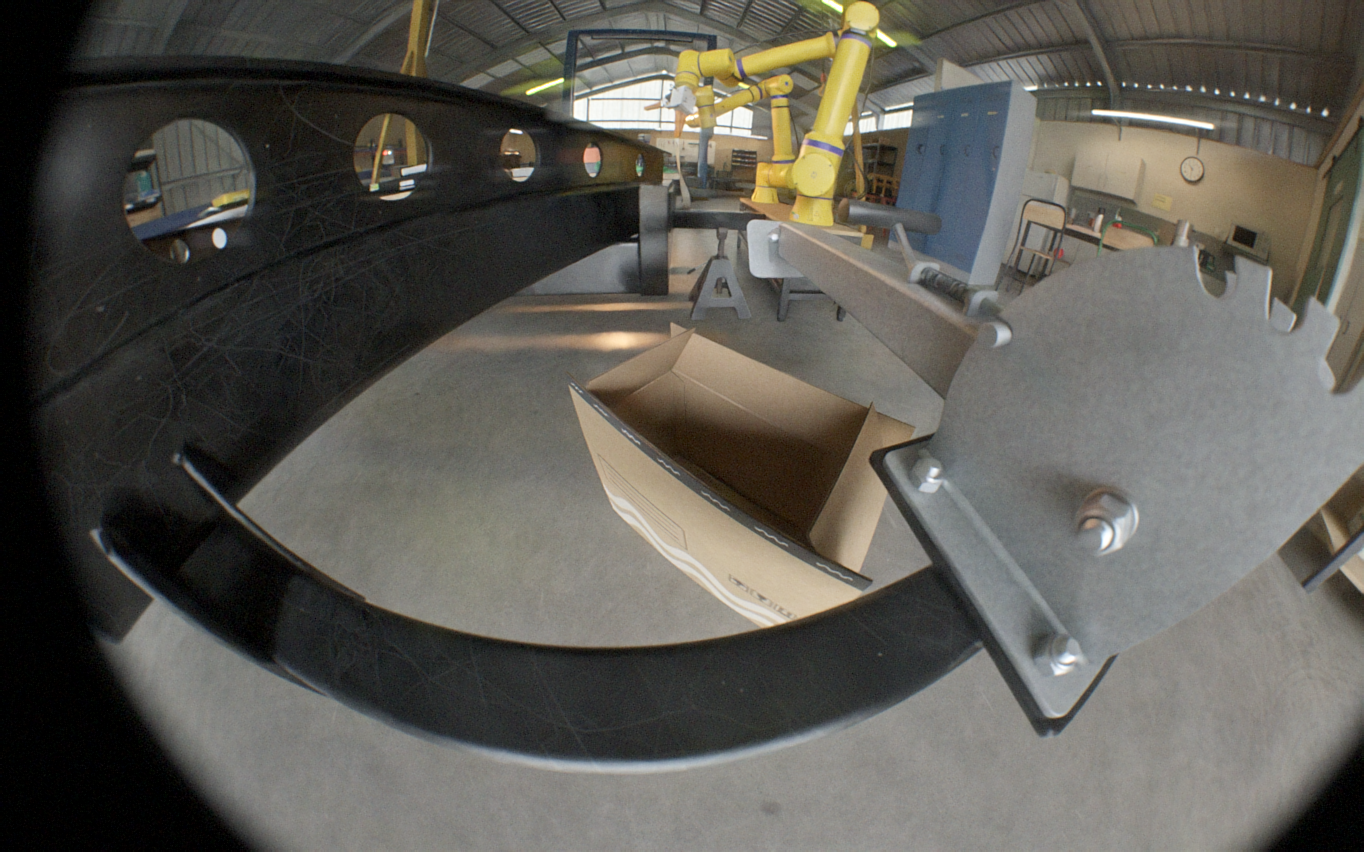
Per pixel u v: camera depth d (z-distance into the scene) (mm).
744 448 488
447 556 290
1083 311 78
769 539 206
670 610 337
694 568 353
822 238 332
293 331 57
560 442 596
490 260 224
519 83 6341
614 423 292
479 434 549
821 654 75
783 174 1871
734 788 112
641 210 469
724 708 55
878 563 428
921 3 2848
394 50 2180
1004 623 68
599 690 53
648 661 67
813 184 1011
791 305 1472
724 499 221
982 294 151
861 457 275
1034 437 95
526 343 925
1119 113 1700
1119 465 59
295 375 57
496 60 4584
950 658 66
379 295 118
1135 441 55
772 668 70
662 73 9716
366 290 108
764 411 431
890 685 61
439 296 172
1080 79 2357
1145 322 56
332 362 83
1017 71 3115
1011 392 109
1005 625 67
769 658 74
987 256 2268
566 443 598
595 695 51
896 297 200
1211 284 1102
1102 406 69
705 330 1162
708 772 130
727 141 11396
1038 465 91
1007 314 112
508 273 250
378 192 543
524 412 650
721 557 276
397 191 575
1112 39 1422
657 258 513
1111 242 1156
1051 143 3043
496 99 182
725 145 11451
